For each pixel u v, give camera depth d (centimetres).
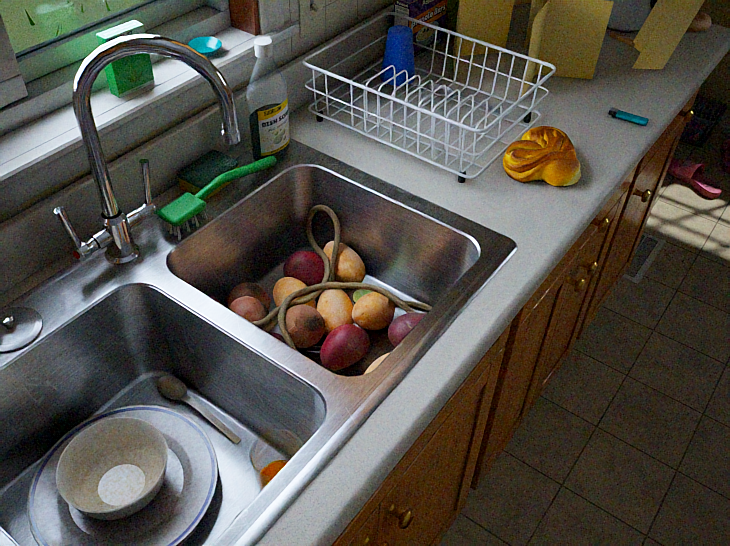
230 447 108.6
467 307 105.2
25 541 97.1
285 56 137.3
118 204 115.8
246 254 128.9
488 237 116.6
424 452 113.6
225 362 104.9
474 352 99.3
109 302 106.0
